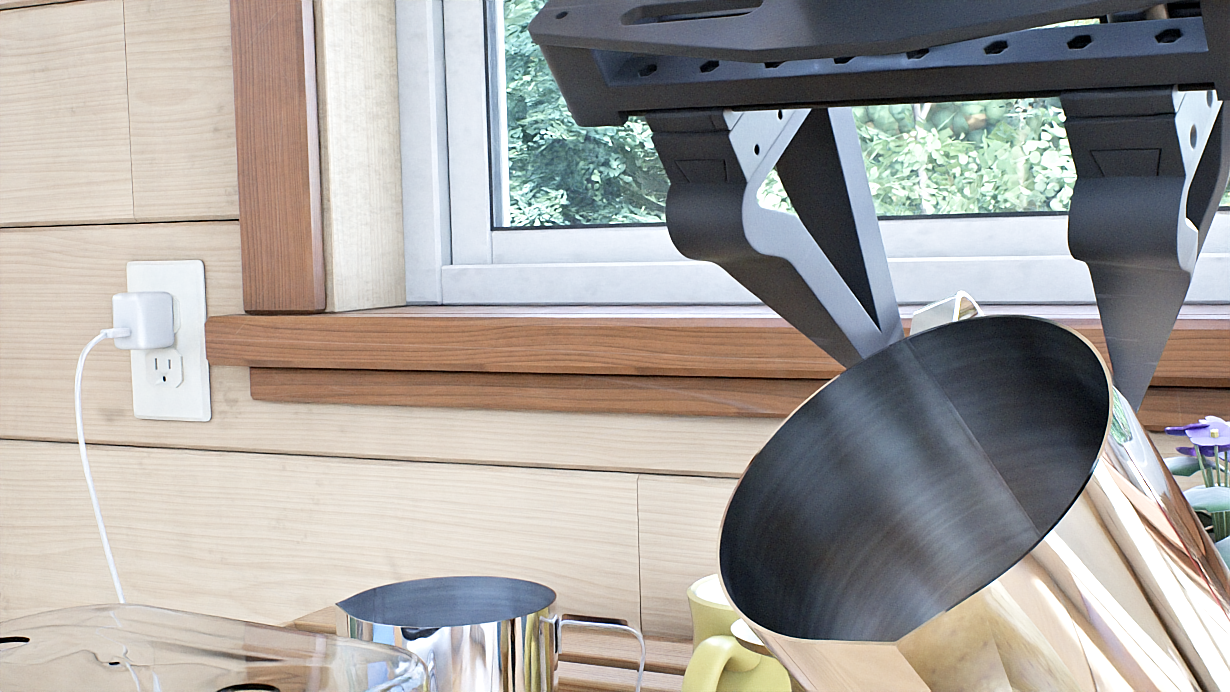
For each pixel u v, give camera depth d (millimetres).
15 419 1208
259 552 1106
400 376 1020
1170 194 266
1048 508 364
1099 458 277
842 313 344
